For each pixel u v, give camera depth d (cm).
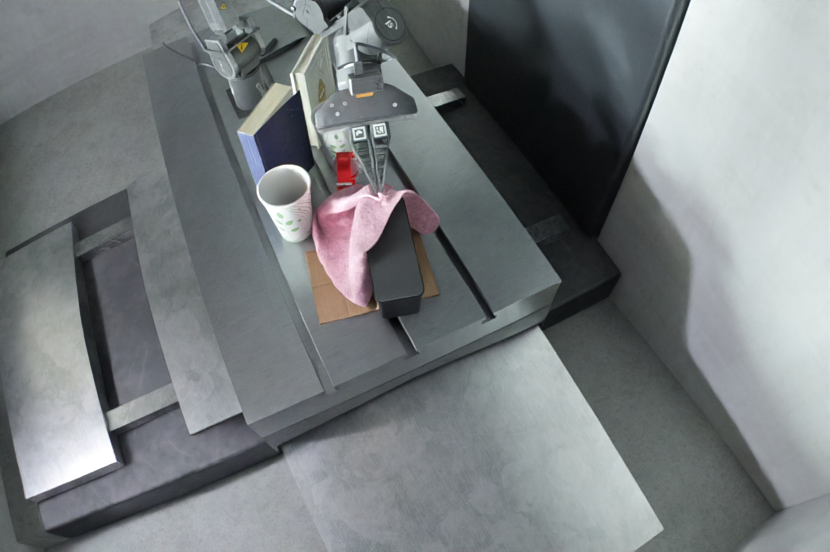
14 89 146.1
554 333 127.2
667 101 85.6
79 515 94.5
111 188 146.7
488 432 85.9
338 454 85.4
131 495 97.6
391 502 81.2
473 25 130.0
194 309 109.9
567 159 119.7
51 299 112.6
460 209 91.0
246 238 88.4
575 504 80.9
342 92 74.8
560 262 123.8
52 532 93.7
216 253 87.0
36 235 128.4
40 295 113.3
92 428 99.2
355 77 67.7
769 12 57.7
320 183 96.6
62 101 156.7
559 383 91.9
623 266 120.8
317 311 81.8
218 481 110.4
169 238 118.4
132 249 125.7
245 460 107.6
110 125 154.2
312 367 77.9
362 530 79.8
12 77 142.2
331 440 86.5
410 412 86.9
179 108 104.2
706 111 78.2
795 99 60.8
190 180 94.6
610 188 110.1
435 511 79.9
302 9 70.1
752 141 71.9
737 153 75.9
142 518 105.1
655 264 109.1
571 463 84.5
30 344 106.3
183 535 102.8
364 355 78.9
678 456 106.1
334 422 87.7
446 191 92.8
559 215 126.1
